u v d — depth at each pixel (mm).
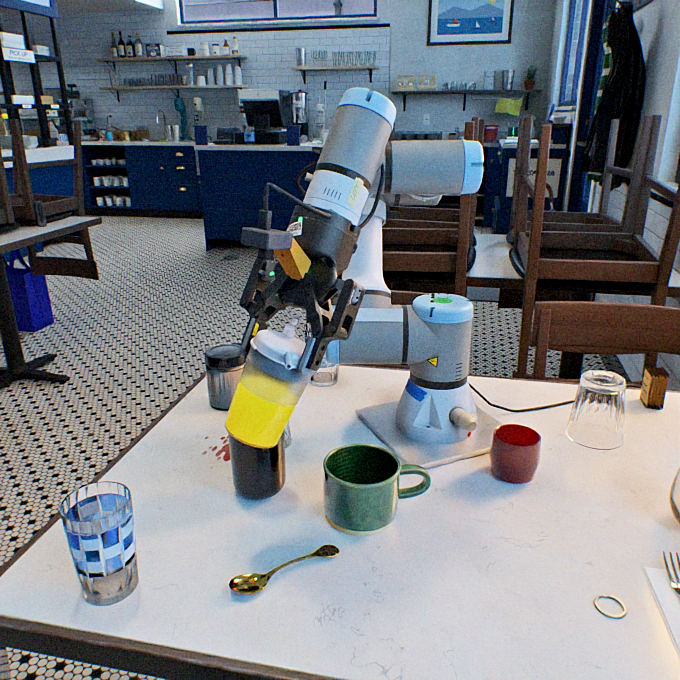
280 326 3653
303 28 6902
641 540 713
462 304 874
